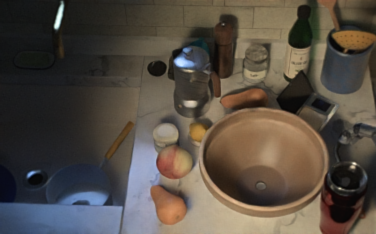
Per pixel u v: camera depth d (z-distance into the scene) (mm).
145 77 1856
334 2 1707
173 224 1537
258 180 1625
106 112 1974
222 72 1827
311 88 1788
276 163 1644
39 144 1970
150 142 1714
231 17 1807
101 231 1554
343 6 1762
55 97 1935
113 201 1842
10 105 1971
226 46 1762
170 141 1645
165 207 1518
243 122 1626
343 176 1415
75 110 1974
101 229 1557
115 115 1983
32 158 1938
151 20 1829
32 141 1977
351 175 1417
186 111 1736
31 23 1861
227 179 1607
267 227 1554
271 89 1821
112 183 1879
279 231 1547
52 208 1595
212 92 1817
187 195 1611
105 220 1572
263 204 1581
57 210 1592
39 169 1911
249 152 1650
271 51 1870
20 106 1973
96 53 1910
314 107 1766
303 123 1581
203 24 1831
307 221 1562
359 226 1553
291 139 1620
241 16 1803
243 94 1741
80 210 1590
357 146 1696
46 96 1933
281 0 1756
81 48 1898
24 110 1986
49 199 1794
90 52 1908
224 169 1612
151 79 1851
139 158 1683
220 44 1757
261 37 1857
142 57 1905
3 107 1980
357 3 1753
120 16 1824
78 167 1831
